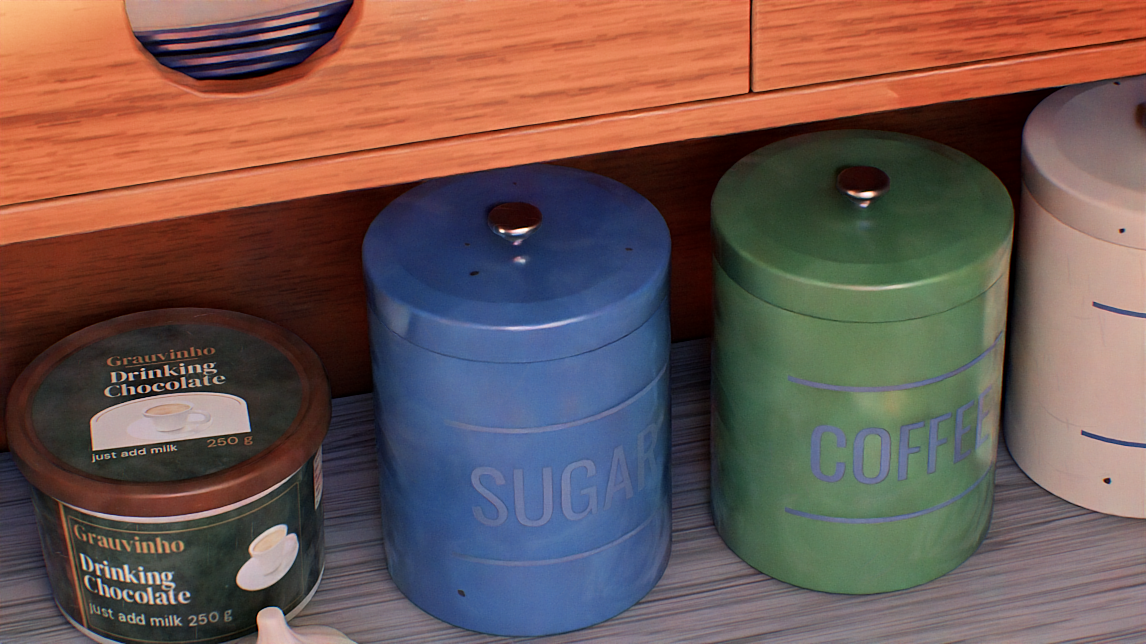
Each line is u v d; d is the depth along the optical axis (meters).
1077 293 1.006
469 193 0.991
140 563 0.969
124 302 1.080
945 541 1.010
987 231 0.966
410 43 0.755
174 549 0.965
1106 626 0.996
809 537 1.002
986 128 1.134
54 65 0.733
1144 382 1.011
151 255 1.073
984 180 0.992
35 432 0.980
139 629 0.987
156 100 0.746
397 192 1.085
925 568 1.012
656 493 0.998
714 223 0.978
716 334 0.999
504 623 0.995
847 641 0.994
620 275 0.948
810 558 1.007
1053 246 1.006
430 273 0.951
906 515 0.995
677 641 0.997
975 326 0.968
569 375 0.942
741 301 0.972
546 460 0.958
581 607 0.995
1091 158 1.001
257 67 0.761
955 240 0.960
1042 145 1.011
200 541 0.965
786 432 0.984
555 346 0.934
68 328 1.080
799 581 1.014
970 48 0.798
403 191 1.085
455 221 0.976
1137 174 0.992
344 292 1.102
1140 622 0.997
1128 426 1.022
